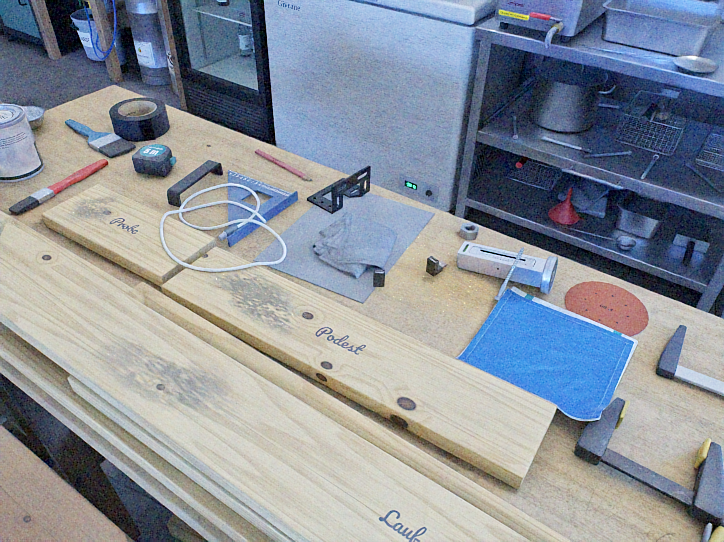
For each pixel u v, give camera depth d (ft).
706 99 7.492
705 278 6.541
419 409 2.382
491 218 8.148
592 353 2.737
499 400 2.425
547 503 2.179
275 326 2.719
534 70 8.286
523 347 2.757
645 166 6.446
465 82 6.836
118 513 4.458
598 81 6.692
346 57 7.566
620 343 2.788
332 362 2.563
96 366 2.292
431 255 3.289
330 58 7.723
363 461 1.999
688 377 2.606
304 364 2.570
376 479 1.949
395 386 2.469
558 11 5.782
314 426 2.102
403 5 6.706
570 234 7.121
